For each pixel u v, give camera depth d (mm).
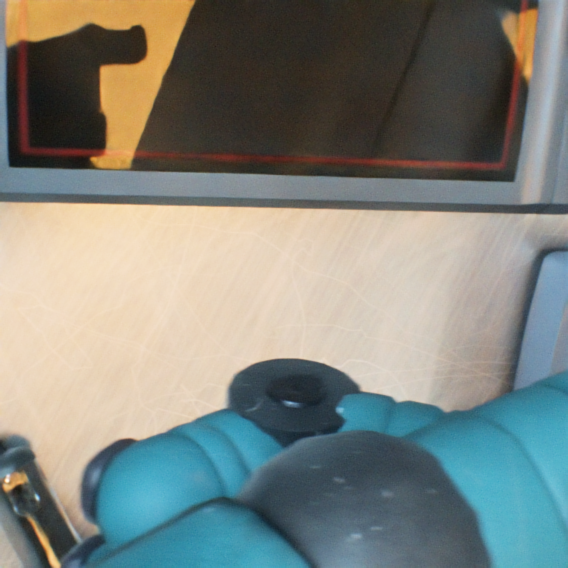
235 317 408
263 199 364
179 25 348
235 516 99
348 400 144
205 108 354
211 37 350
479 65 372
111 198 355
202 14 348
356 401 144
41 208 385
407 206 379
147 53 347
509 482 103
